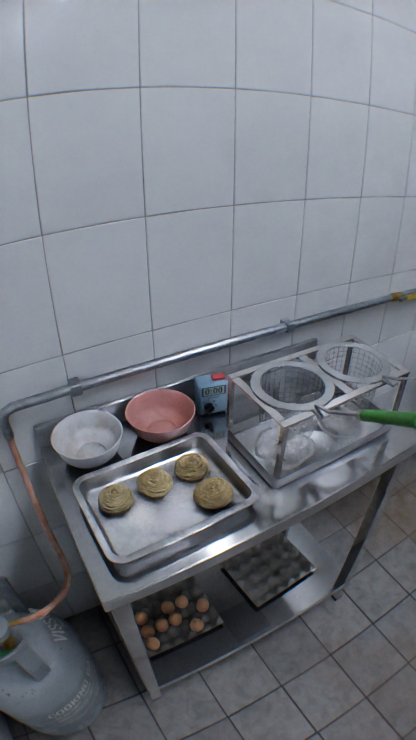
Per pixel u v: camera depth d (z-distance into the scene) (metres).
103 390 0.944
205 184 0.810
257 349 1.118
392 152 0.998
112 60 0.594
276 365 0.875
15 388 0.830
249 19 0.647
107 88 0.621
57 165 0.654
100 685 0.985
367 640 1.245
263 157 0.837
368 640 1.244
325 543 1.602
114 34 0.567
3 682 0.745
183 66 0.655
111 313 0.859
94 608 1.371
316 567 1.365
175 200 0.799
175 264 0.874
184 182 0.787
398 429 0.958
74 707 0.834
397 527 1.640
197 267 0.904
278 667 1.192
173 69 0.650
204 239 0.877
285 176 0.888
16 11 0.469
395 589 1.402
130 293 0.858
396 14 0.762
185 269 0.892
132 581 0.656
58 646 0.847
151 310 0.904
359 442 0.899
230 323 1.031
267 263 0.991
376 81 0.853
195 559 0.694
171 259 0.864
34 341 0.803
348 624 1.305
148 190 0.761
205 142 0.761
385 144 0.973
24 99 0.564
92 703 0.919
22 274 0.724
